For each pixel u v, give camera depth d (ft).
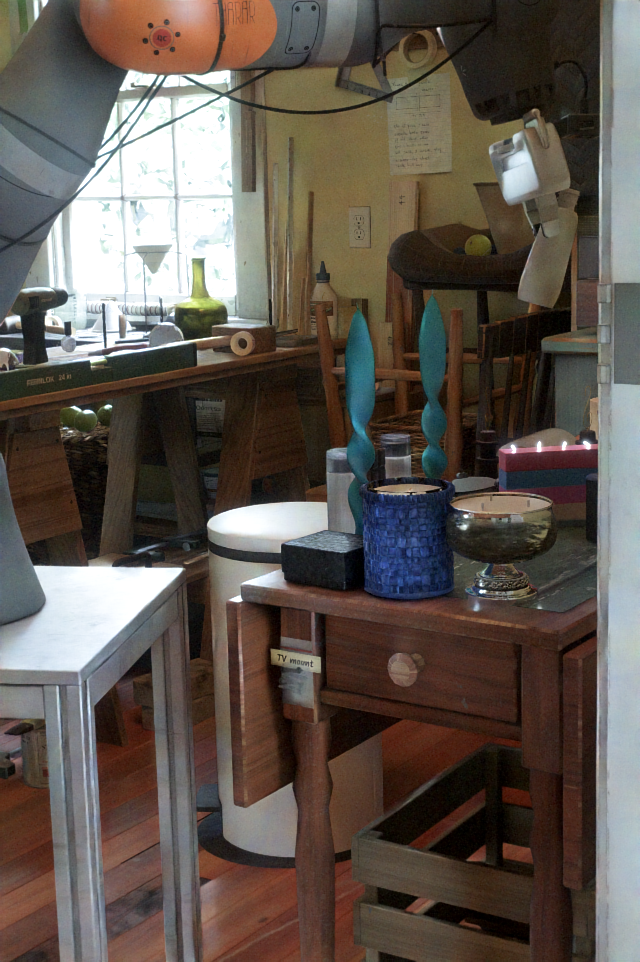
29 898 8.890
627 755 4.873
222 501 12.301
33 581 6.028
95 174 5.508
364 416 5.970
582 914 6.047
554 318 11.612
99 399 10.431
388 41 5.566
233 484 12.252
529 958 6.206
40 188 5.503
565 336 8.066
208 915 8.625
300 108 14.907
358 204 14.727
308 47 5.495
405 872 6.451
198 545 12.983
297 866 6.183
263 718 6.111
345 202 14.803
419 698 5.747
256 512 9.404
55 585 6.393
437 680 5.690
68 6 5.432
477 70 5.748
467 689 5.624
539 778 5.497
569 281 12.126
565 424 8.095
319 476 14.392
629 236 4.587
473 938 6.330
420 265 12.617
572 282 10.512
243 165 15.122
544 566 6.020
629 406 4.676
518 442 7.161
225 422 12.328
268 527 9.015
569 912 5.599
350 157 14.690
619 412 4.697
